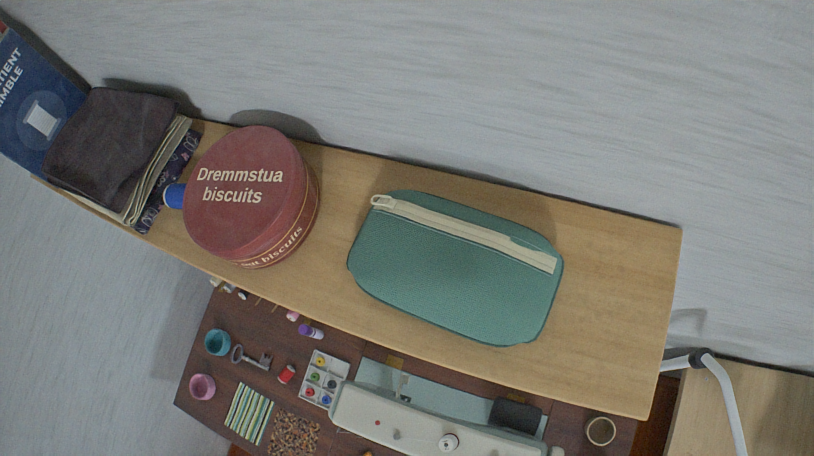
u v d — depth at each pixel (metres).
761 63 0.174
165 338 1.090
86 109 0.417
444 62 0.257
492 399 0.914
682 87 0.210
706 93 0.207
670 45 0.188
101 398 0.856
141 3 0.272
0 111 0.347
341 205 0.392
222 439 1.404
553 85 0.246
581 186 0.349
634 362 0.311
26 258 0.631
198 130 0.456
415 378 0.949
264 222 0.332
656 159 0.279
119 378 0.920
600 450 0.841
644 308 0.326
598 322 0.326
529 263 0.320
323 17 0.246
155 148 0.382
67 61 0.430
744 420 0.734
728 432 0.730
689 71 0.198
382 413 0.697
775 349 0.653
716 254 0.382
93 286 0.823
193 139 0.440
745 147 0.233
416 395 0.933
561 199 0.372
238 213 0.338
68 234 0.736
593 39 0.203
